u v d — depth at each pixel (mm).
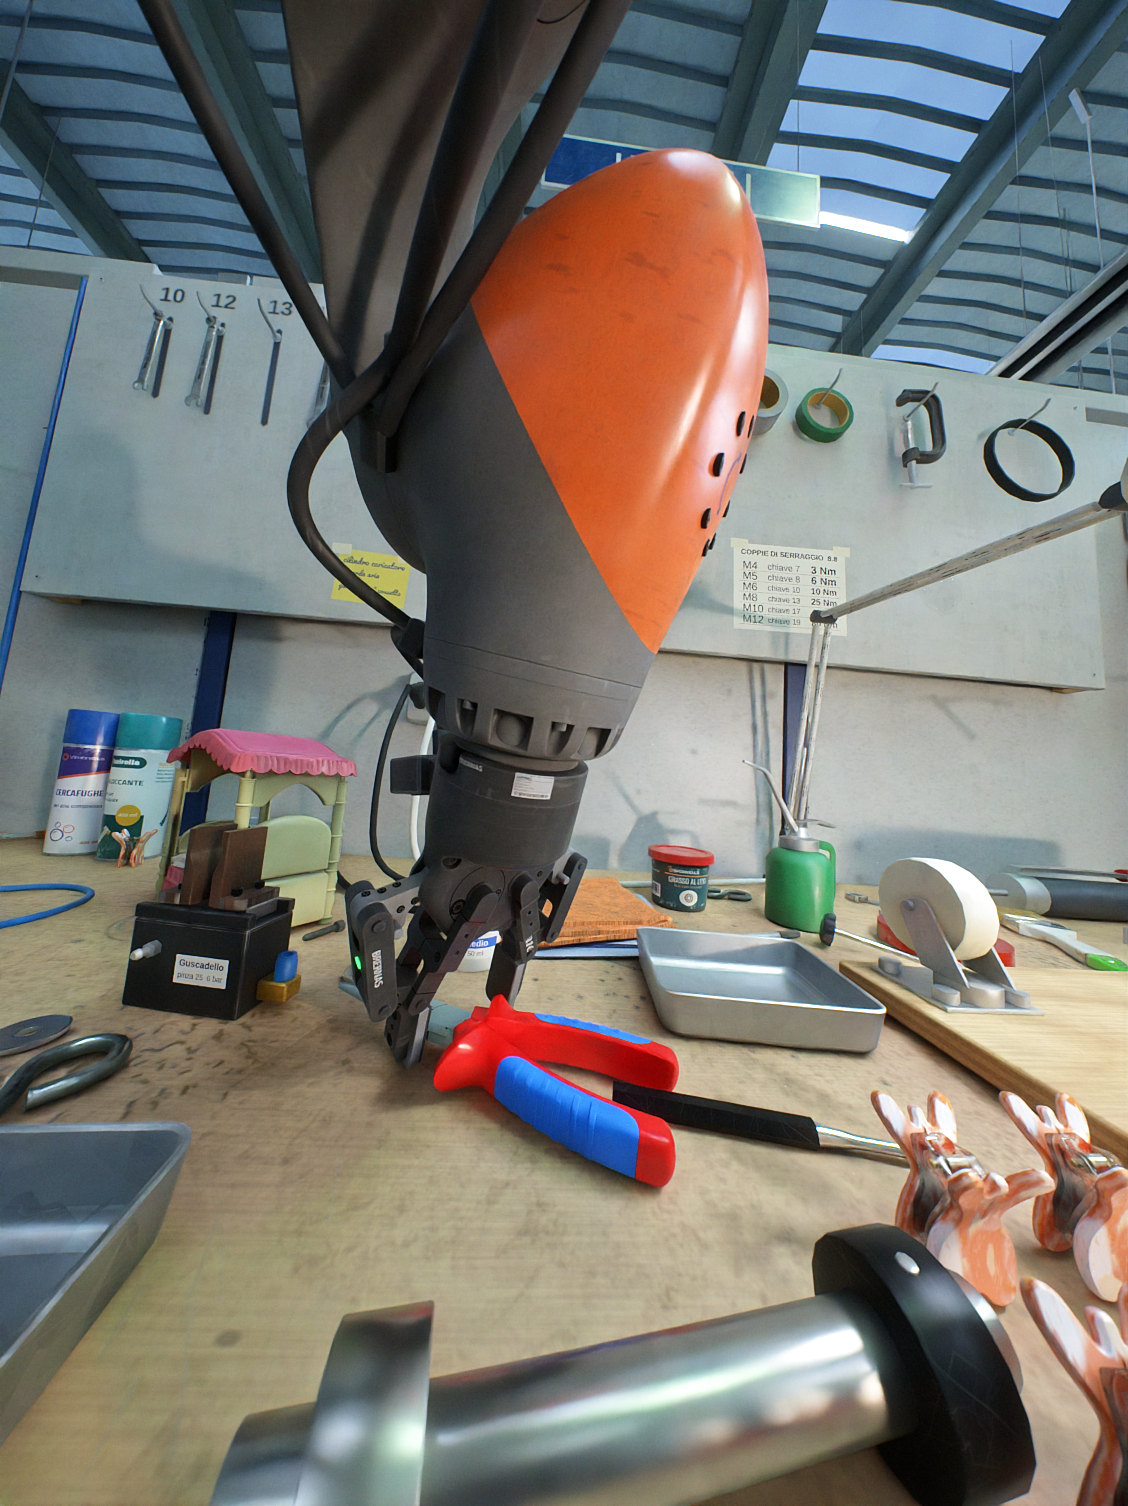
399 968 196
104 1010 229
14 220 4751
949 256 4132
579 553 128
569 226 109
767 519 714
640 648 154
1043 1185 115
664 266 106
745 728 724
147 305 683
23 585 628
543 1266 124
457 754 179
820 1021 235
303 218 4411
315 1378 98
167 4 86
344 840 666
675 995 240
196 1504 79
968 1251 121
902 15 3053
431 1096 187
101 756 553
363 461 150
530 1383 81
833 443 737
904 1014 264
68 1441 86
